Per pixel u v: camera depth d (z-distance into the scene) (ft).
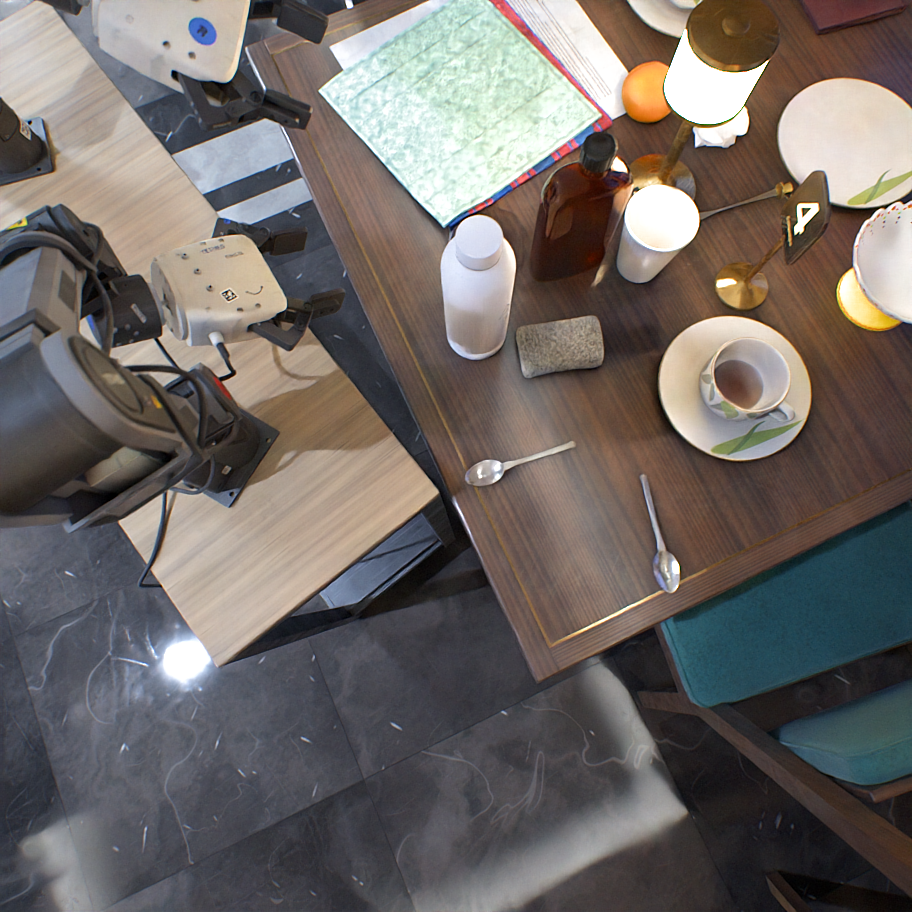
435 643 4.588
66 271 1.393
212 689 4.517
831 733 2.357
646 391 2.432
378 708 4.492
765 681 3.068
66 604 4.642
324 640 4.591
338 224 2.583
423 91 2.686
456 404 2.420
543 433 2.396
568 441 2.389
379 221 2.586
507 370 2.449
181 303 1.865
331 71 2.741
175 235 2.468
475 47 2.734
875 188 2.585
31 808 4.349
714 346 2.434
